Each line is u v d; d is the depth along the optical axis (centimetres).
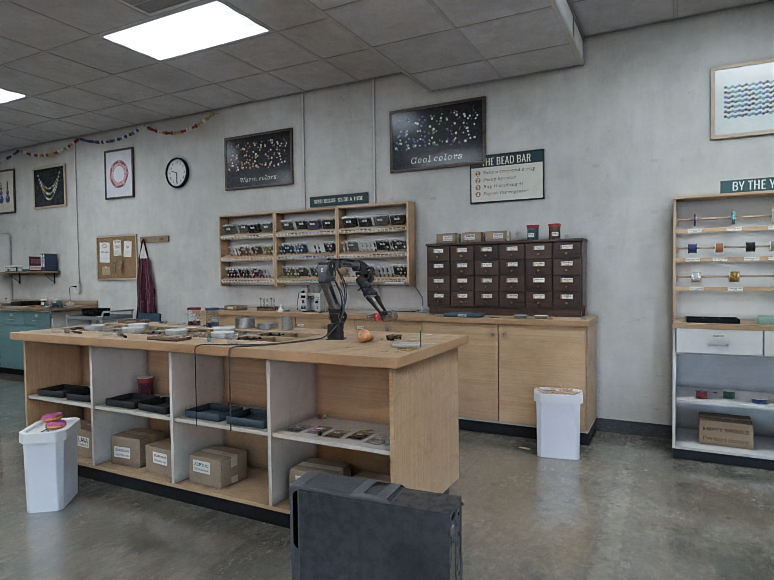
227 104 587.2
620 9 383.0
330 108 536.9
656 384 413.9
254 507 284.5
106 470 330.0
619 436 418.5
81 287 721.6
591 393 408.8
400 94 502.2
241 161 588.4
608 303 427.3
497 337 418.5
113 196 684.2
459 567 192.0
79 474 350.1
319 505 199.5
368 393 290.4
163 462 316.8
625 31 415.2
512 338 413.3
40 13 378.5
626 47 415.3
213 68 483.0
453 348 304.0
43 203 750.1
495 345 419.5
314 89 542.1
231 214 599.5
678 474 339.9
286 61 469.9
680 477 335.0
